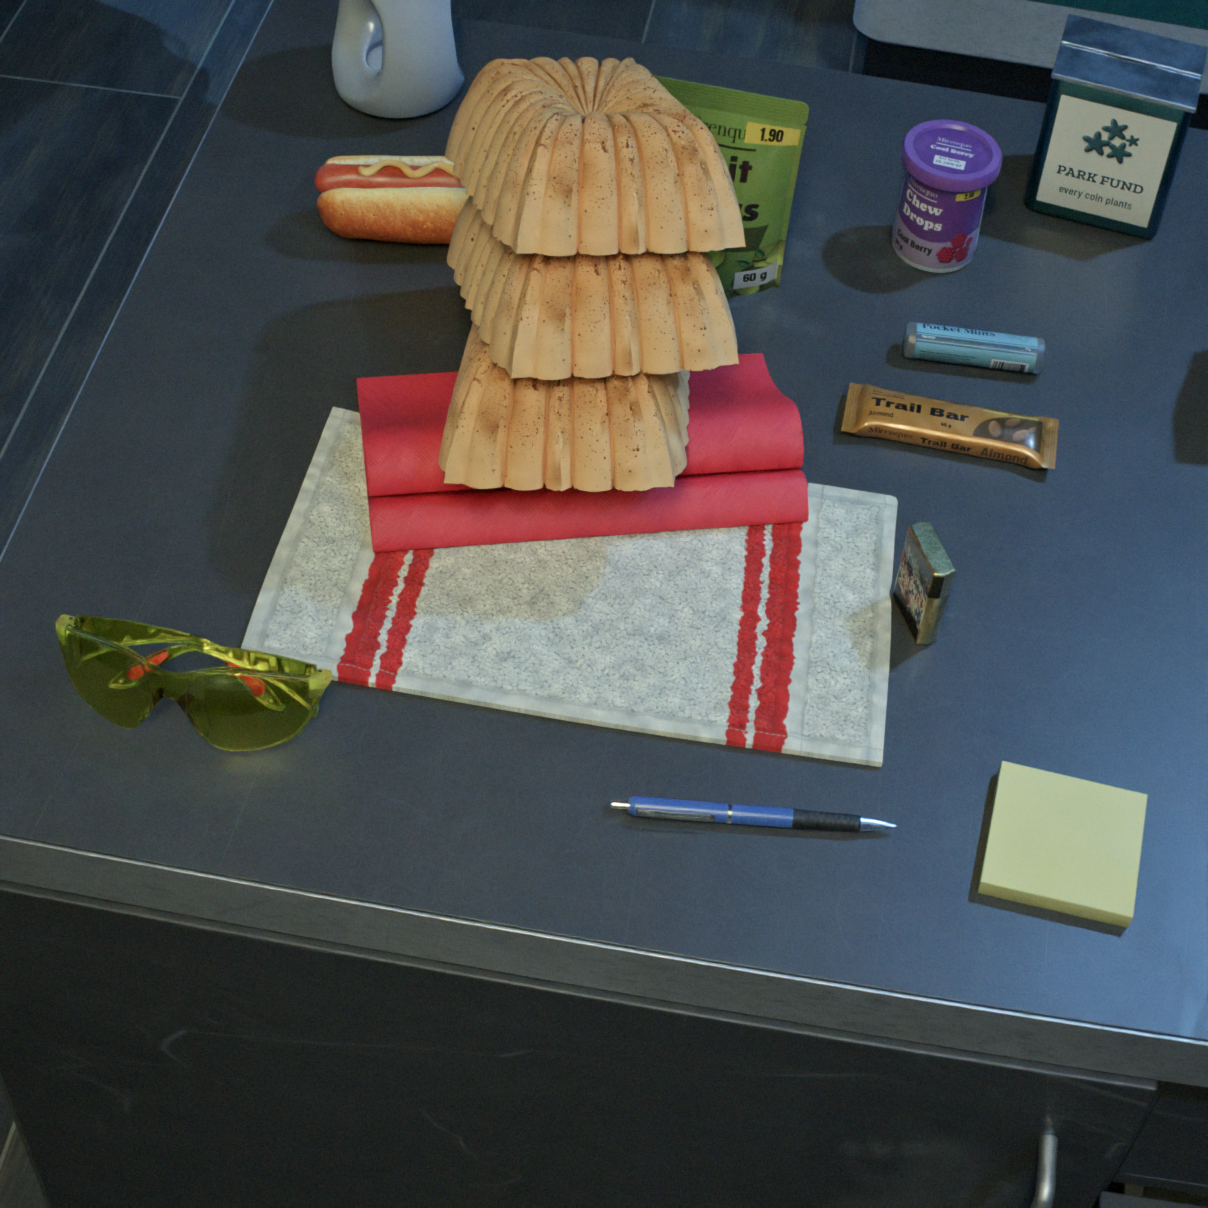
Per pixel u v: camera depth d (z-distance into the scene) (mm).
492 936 1011
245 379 1235
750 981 1003
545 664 1102
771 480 1167
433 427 1154
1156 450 1235
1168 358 1288
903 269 1328
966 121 1434
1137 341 1297
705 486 1161
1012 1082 1027
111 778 1047
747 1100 1084
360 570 1137
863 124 1425
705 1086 1080
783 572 1151
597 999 1032
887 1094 1055
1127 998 994
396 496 1154
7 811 1031
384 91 1366
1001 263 1338
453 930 1013
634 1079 1086
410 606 1122
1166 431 1246
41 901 1054
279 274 1296
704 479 1167
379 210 1286
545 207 1040
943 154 1284
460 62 1448
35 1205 1856
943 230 1301
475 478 1088
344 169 1287
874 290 1314
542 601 1129
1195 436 1245
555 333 1056
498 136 1094
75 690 1081
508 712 1087
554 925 1006
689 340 1072
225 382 1232
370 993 1065
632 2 3111
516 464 1085
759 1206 1176
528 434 1082
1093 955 1009
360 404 1206
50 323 2600
